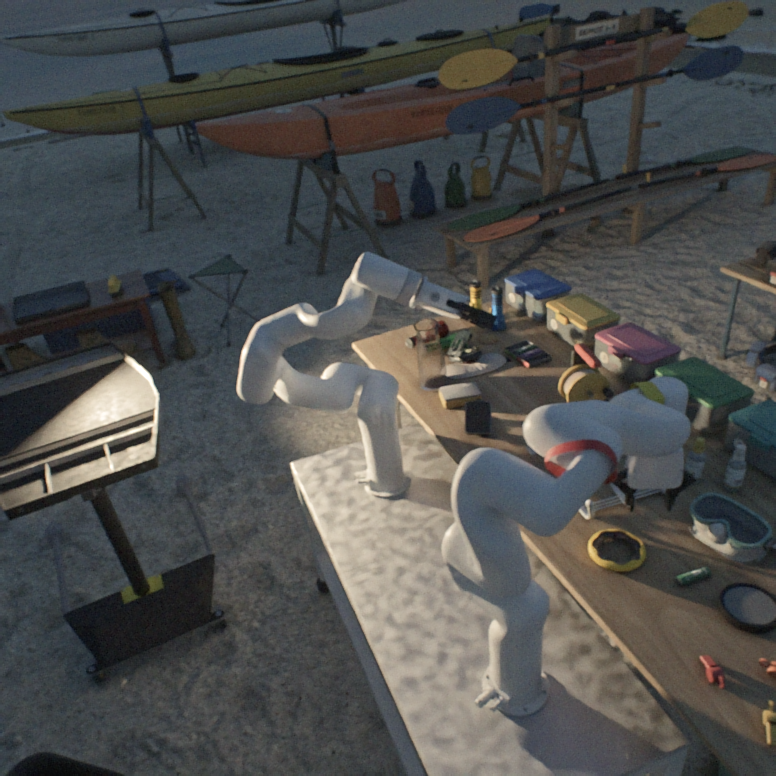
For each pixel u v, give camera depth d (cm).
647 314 363.4
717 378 169.0
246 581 241.4
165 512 277.1
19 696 213.2
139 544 263.4
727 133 614.7
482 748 126.0
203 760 189.0
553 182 446.2
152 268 505.5
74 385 226.4
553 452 99.9
